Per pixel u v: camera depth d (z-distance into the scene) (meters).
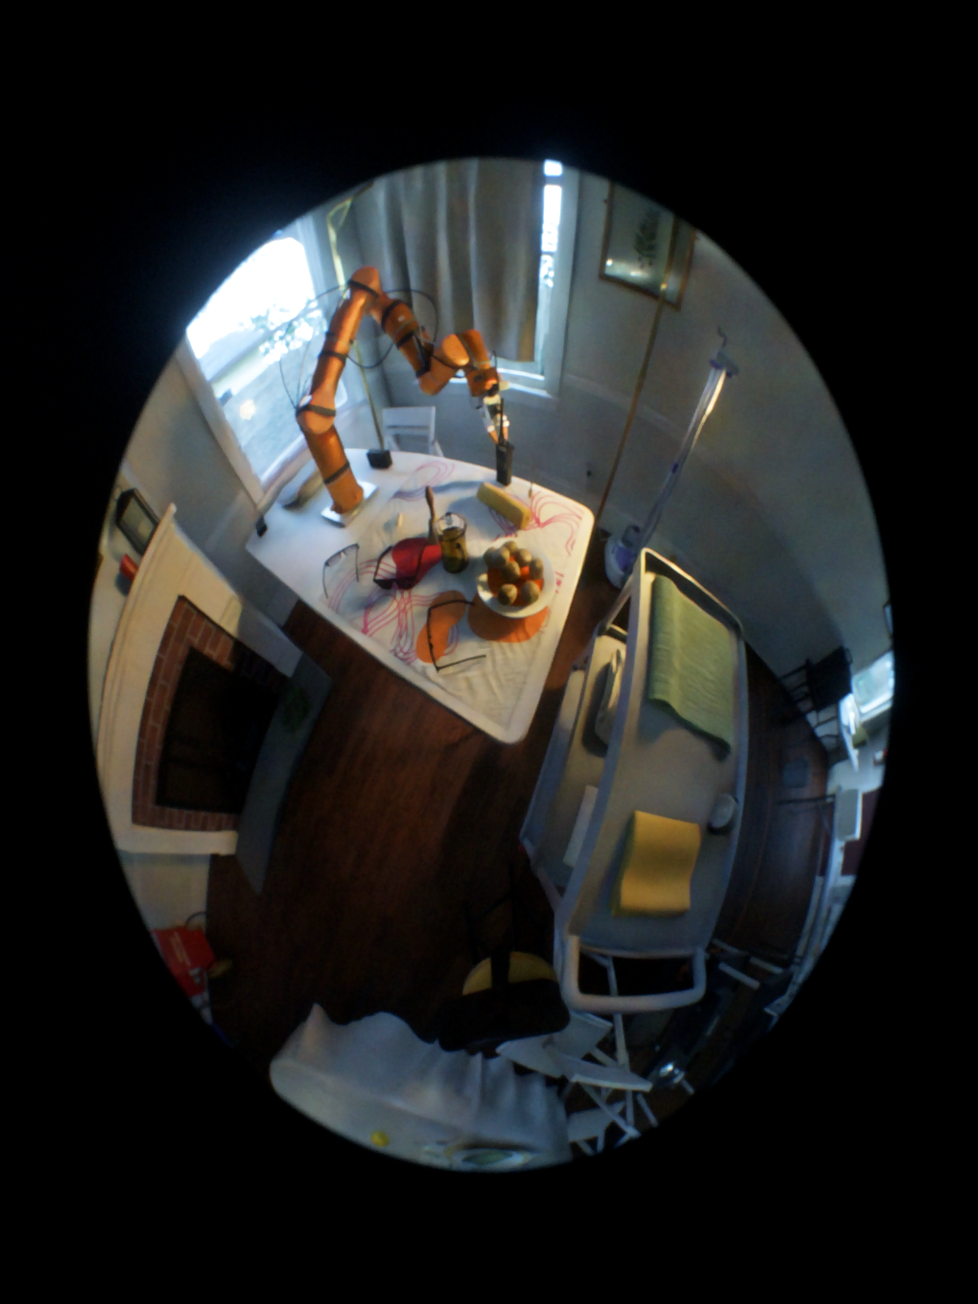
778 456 0.418
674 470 0.826
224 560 0.834
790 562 0.696
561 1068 0.213
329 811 1.103
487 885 1.007
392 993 0.746
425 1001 0.744
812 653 0.788
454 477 0.821
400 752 1.224
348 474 0.694
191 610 0.514
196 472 0.412
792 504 0.488
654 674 0.431
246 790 1.026
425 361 0.472
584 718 0.762
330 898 0.928
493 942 0.897
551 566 0.627
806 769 0.737
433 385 0.548
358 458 0.950
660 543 1.484
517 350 0.719
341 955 0.801
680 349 0.483
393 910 0.944
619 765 0.372
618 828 0.358
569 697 1.132
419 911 0.951
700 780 0.369
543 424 1.325
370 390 1.317
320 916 0.876
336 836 1.059
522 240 0.266
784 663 1.129
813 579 0.551
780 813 0.867
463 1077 0.290
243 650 0.910
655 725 0.414
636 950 0.262
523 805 1.136
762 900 0.646
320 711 1.292
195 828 0.549
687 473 0.988
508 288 0.491
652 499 1.292
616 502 1.493
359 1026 0.389
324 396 0.403
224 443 0.510
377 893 0.971
